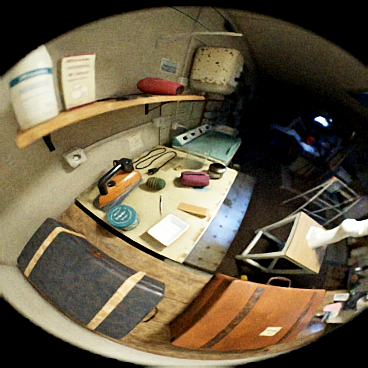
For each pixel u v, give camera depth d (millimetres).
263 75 1763
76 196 461
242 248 1159
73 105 144
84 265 196
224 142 952
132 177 510
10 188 149
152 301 166
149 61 253
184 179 550
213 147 860
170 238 390
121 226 349
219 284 257
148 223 443
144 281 241
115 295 156
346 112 1147
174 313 207
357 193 1419
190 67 437
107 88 263
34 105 60
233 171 725
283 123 4945
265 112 5191
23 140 69
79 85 112
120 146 553
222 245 1168
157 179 519
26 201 222
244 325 102
